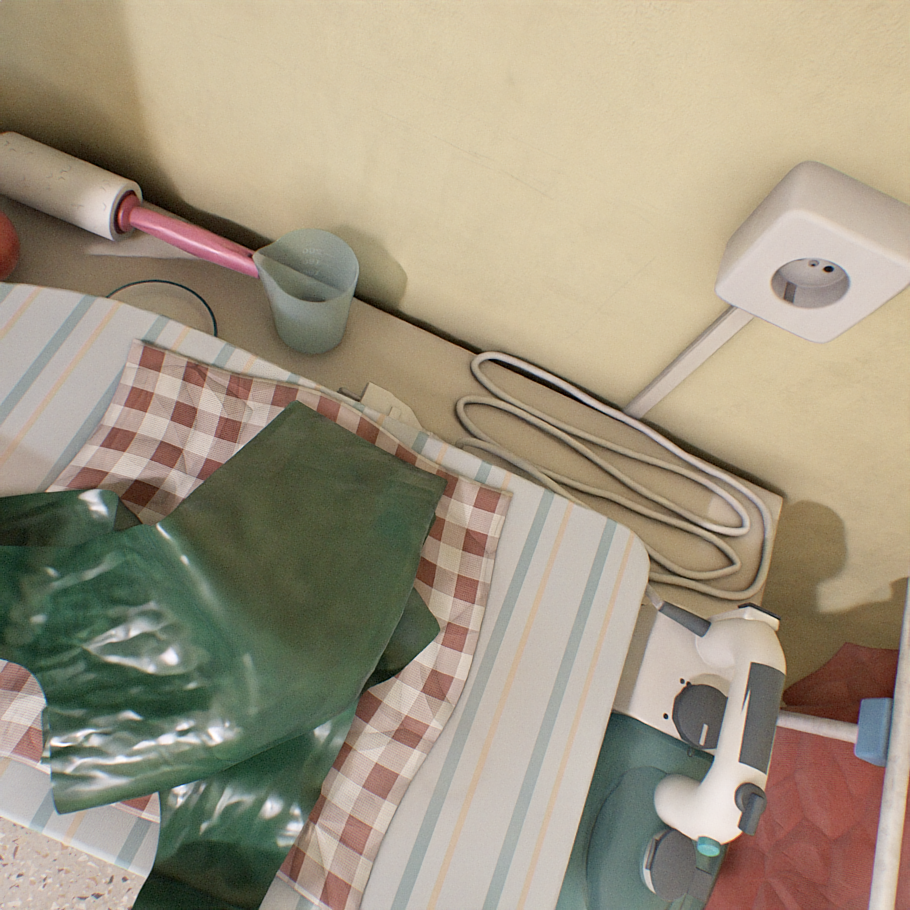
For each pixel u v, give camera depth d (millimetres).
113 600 379
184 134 554
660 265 485
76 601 389
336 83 456
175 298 586
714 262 465
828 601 836
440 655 431
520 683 437
